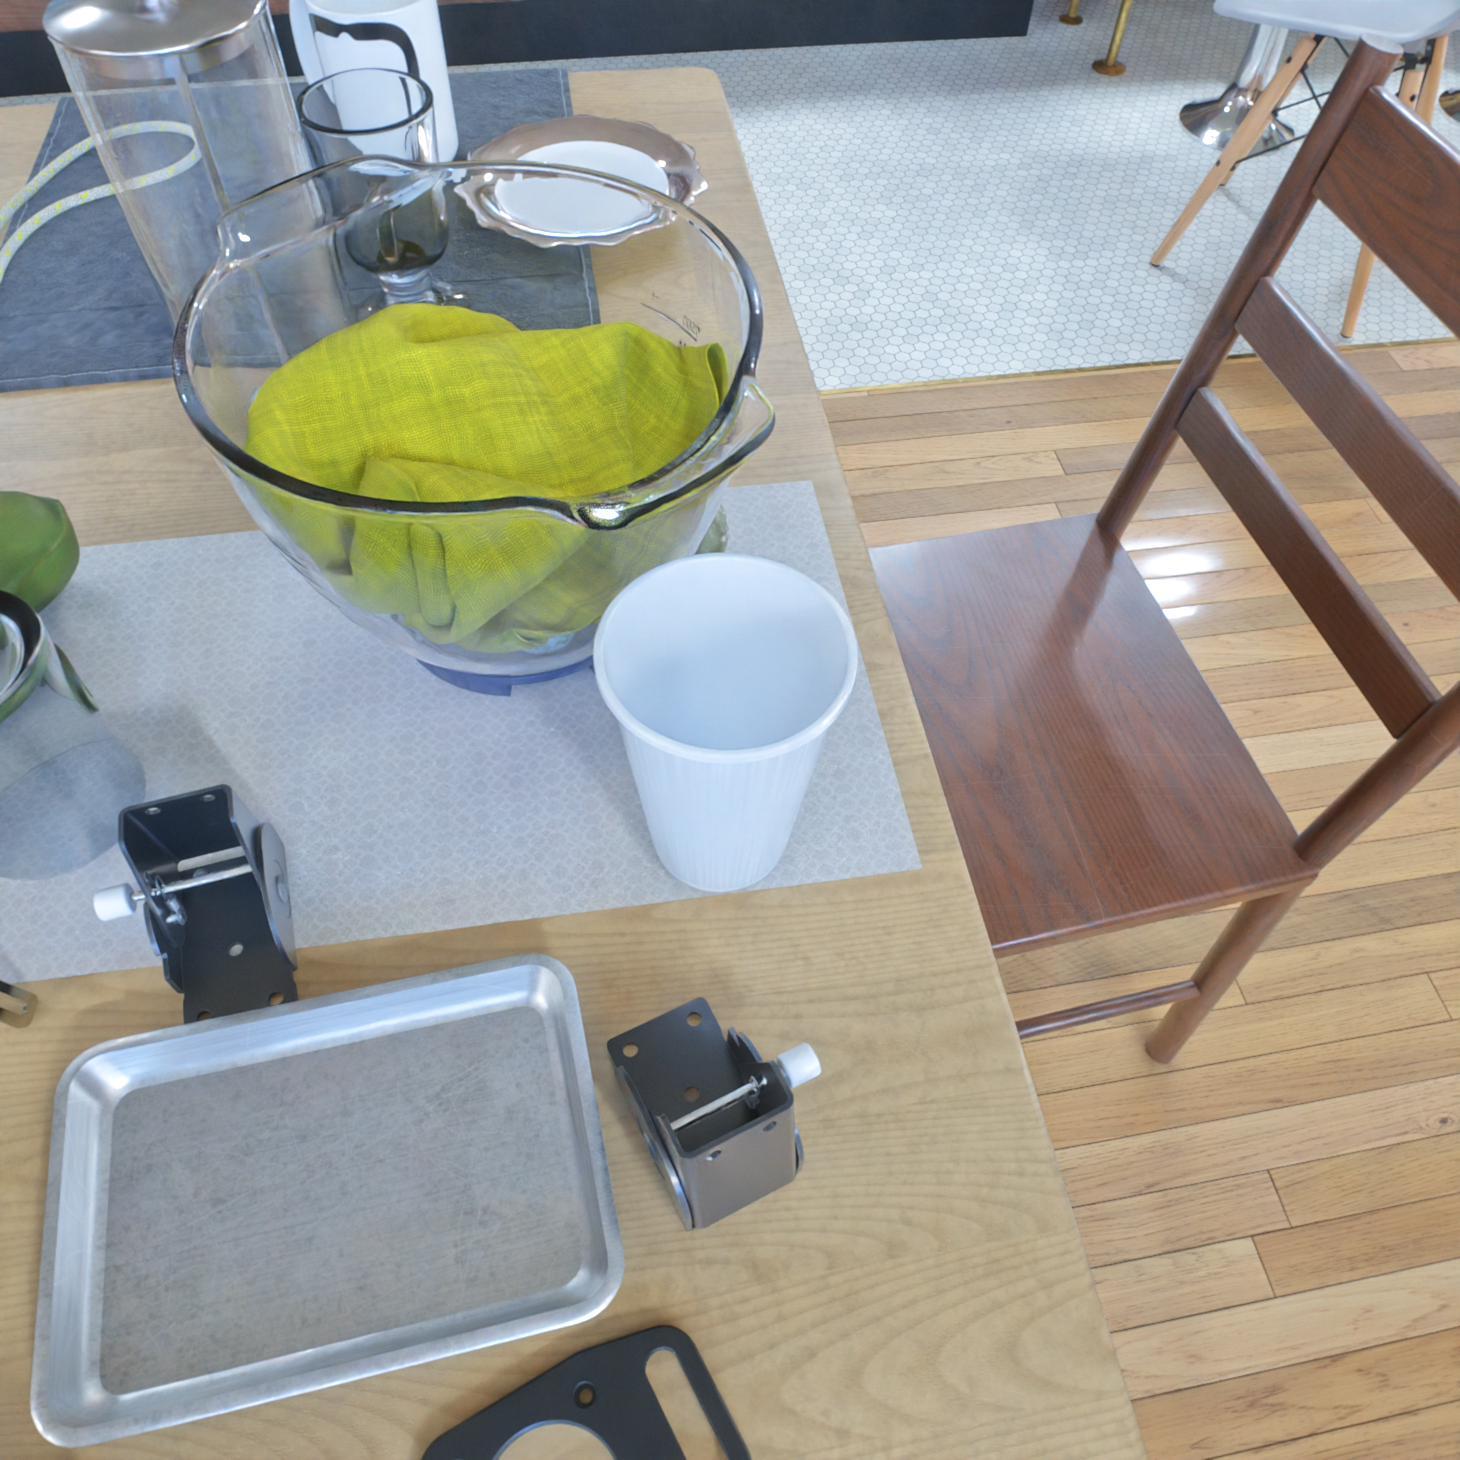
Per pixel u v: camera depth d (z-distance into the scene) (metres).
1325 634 0.817
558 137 0.845
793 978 0.479
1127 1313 1.083
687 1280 0.410
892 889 0.504
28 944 0.478
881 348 1.951
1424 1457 1.016
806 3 2.536
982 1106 0.449
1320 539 0.821
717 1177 0.389
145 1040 0.438
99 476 0.646
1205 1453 1.016
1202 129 2.403
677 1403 0.387
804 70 2.545
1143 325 2.012
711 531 0.555
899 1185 0.431
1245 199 2.274
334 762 0.535
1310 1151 1.176
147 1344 0.391
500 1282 0.406
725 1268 0.412
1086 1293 0.410
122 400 0.685
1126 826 0.865
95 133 0.862
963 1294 0.409
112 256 0.766
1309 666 1.561
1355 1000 1.276
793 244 2.131
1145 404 1.883
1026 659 0.959
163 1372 0.386
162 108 0.885
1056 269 2.107
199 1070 0.447
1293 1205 1.144
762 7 2.527
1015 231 2.178
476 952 0.482
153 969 0.473
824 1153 0.437
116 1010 0.463
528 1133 0.437
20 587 0.545
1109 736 0.914
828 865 0.510
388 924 0.488
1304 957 1.305
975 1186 0.431
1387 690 0.769
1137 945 1.310
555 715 0.554
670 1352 0.396
